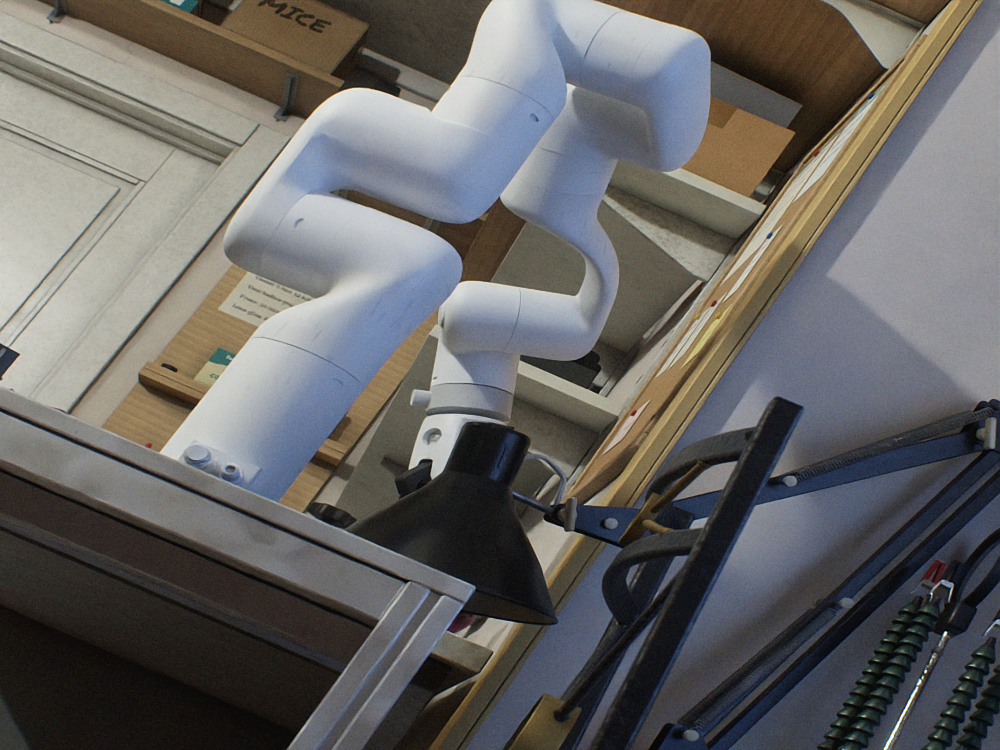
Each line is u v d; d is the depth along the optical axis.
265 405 1.618
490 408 2.041
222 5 4.278
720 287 2.477
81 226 4.238
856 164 2.019
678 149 1.864
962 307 2.007
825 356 1.971
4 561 2.684
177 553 1.756
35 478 1.472
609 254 1.978
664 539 1.372
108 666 3.409
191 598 1.776
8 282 4.183
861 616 1.854
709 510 1.823
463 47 4.120
